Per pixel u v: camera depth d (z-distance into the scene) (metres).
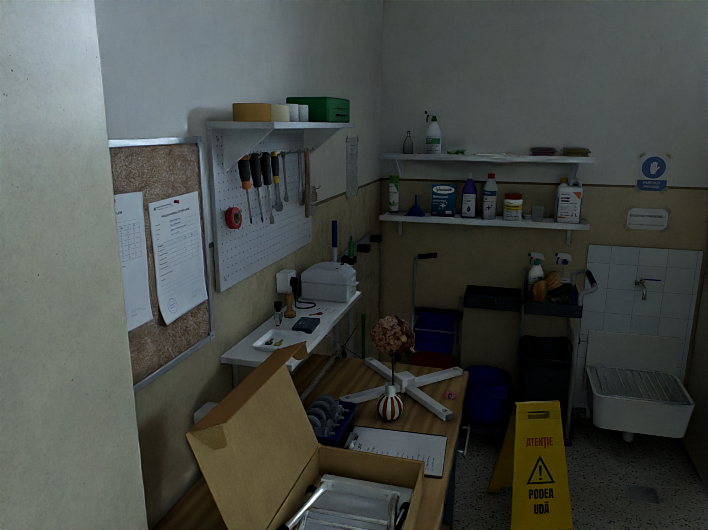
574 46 3.061
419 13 3.231
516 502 2.533
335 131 2.120
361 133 3.008
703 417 3.013
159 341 1.346
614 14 2.976
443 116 3.327
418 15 3.235
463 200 3.266
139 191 1.238
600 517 2.689
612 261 3.254
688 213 3.100
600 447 3.275
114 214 0.878
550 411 2.563
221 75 1.566
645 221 3.166
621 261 3.241
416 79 3.320
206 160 1.520
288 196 1.958
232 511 1.161
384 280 3.660
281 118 1.623
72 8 0.770
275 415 1.419
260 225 1.837
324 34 2.350
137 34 1.214
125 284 1.212
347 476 1.562
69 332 0.808
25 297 0.733
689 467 3.085
